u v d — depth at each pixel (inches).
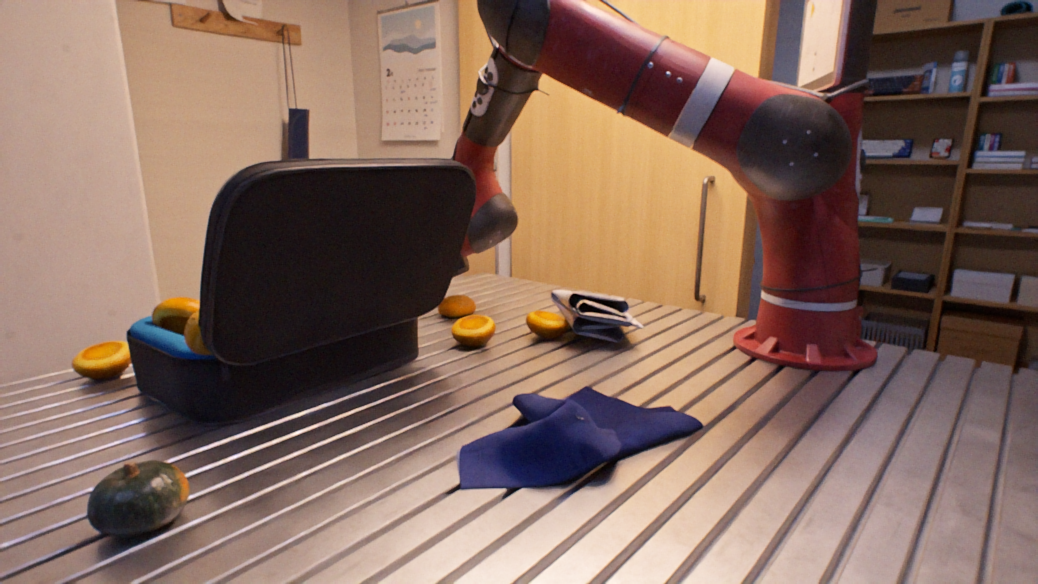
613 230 62.09
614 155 60.45
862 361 35.37
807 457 25.22
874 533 20.31
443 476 23.68
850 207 35.24
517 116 42.36
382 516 21.13
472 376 34.03
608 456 23.22
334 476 23.69
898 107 135.21
